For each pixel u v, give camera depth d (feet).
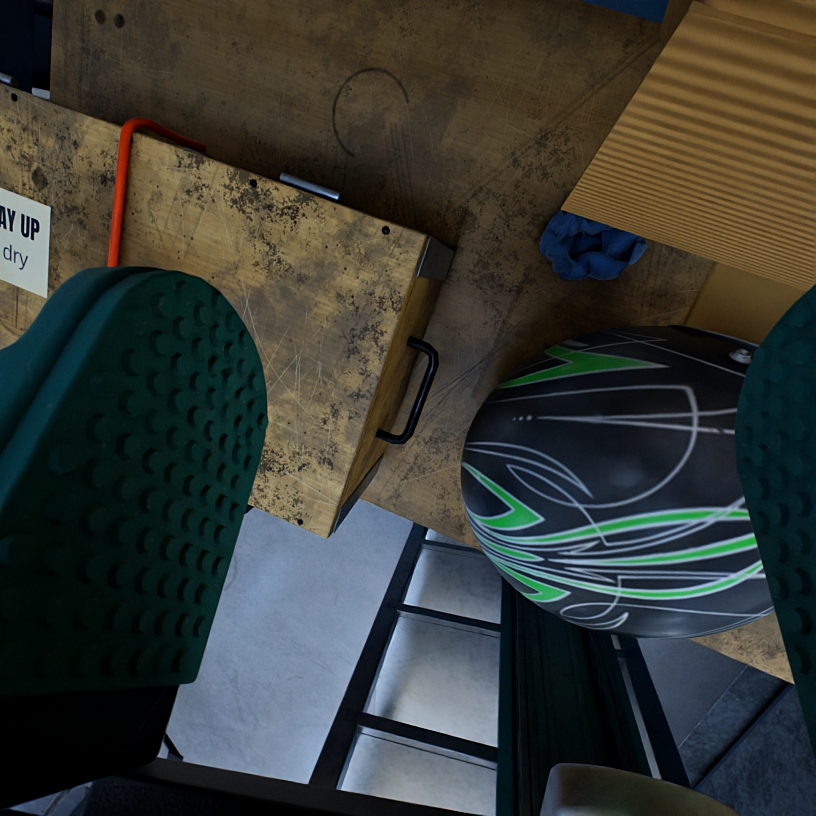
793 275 0.700
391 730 2.196
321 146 1.595
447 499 1.873
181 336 0.183
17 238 1.280
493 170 1.495
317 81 1.539
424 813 0.175
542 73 1.391
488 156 1.487
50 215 1.239
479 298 1.619
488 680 3.002
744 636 1.753
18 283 1.323
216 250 1.158
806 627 0.168
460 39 1.414
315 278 1.120
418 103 1.490
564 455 0.935
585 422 0.928
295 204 1.080
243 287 1.170
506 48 1.394
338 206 1.059
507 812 1.869
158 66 1.644
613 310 1.532
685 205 0.552
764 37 0.238
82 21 1.660
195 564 0.200
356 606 5.786
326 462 1.262
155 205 1.161
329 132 1.576
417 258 1.053
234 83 1.602
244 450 0.234
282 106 1.587
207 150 1.690
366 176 1.589
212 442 0.209
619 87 1.358
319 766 2.011
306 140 1.601
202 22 1.569
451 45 1.424
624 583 0.901
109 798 0.175
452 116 1.478
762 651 1.753
